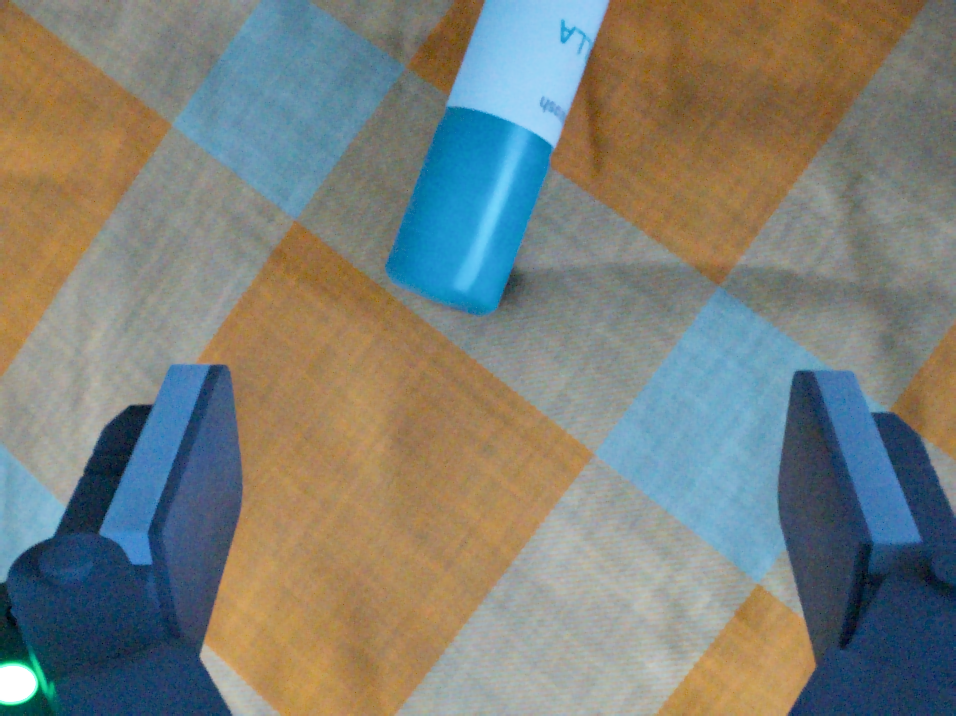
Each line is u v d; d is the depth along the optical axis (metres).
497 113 0.268
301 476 0.301
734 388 0.272
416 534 0.291
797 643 0.263
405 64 0.303
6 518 0.326
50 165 0.332
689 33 0.282
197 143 0.319
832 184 0.270
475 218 0.268
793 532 0.162
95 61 0.331
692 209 0.279
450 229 0.268
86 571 0.127
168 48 0.324
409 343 0.296
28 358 0.328
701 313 0.276
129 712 0.105
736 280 0.274
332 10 0.310
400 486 0.293
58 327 0.326
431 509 0.291
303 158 0.309
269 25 0.315
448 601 0.287
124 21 0.329
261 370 0.307
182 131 0.320
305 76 0.311
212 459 0.158
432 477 0.291
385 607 0.292
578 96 0.289
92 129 0.329
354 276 0.302
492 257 0.271
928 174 0.263
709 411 0.273
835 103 0.271
